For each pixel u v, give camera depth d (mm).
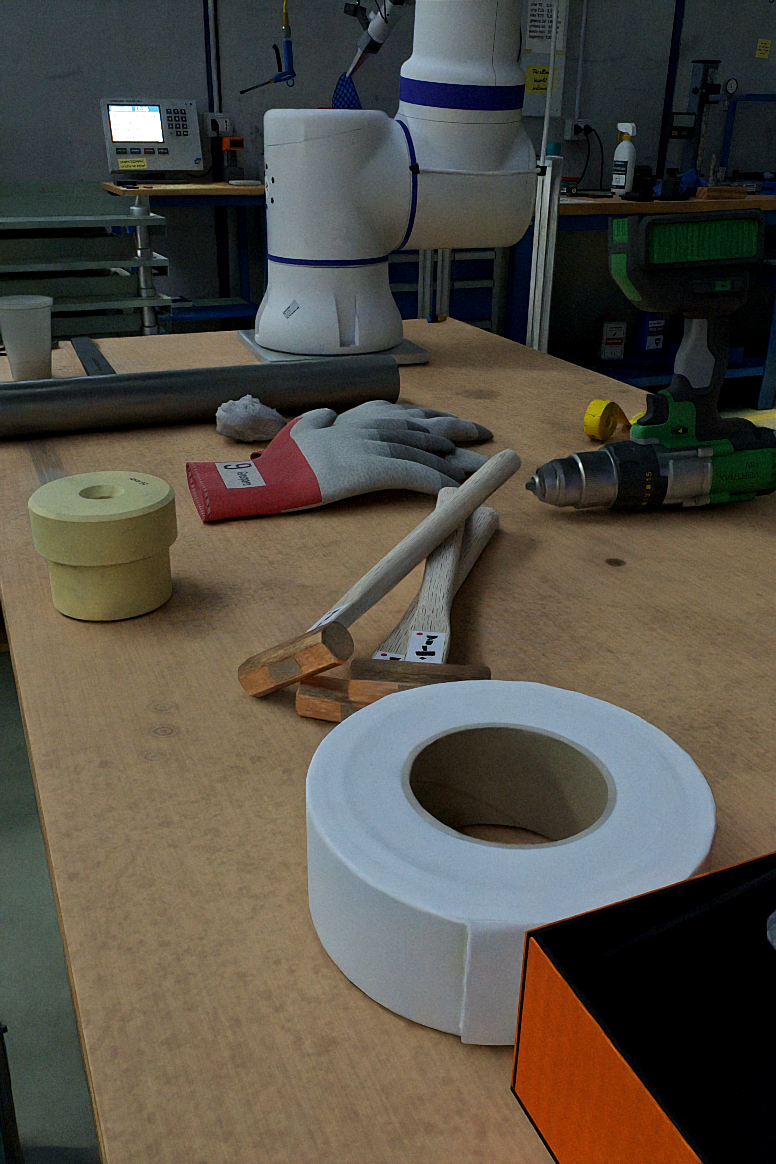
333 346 1268
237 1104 321
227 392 1023
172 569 702
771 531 785
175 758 495
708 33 4479
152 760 493
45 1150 1247
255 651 596
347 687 520
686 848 353
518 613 647
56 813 454
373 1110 320
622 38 4329
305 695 519
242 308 3843
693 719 534
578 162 4475
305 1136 311
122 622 627
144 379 999
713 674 578
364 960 353
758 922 331
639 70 4418
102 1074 331
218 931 390
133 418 999
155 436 996
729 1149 298
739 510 827
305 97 3913
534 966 297
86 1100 1311
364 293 1275
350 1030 348
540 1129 311
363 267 1263
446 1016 341
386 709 434
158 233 2236
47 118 3596
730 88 4252
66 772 483
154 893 408
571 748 413
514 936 319
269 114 1214
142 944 383
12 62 3488
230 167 3780
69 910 399
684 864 346
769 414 4503
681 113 4338
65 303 2167
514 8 1192
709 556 737
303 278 1258
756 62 4630
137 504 609
